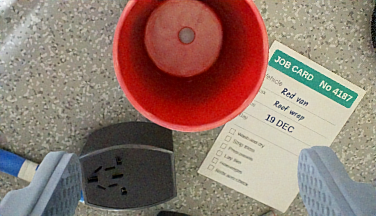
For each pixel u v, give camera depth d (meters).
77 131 0.381
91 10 0.348
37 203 0.117
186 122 0.288
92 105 0.374
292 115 0.386
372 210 0.109
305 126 0.391
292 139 0.394
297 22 0.361
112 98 0.373
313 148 0.144
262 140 0.393
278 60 0.369
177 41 0.351
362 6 0.359
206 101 0.314
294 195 0.414
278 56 0.368
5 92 0.366
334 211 0.115
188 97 0.327
